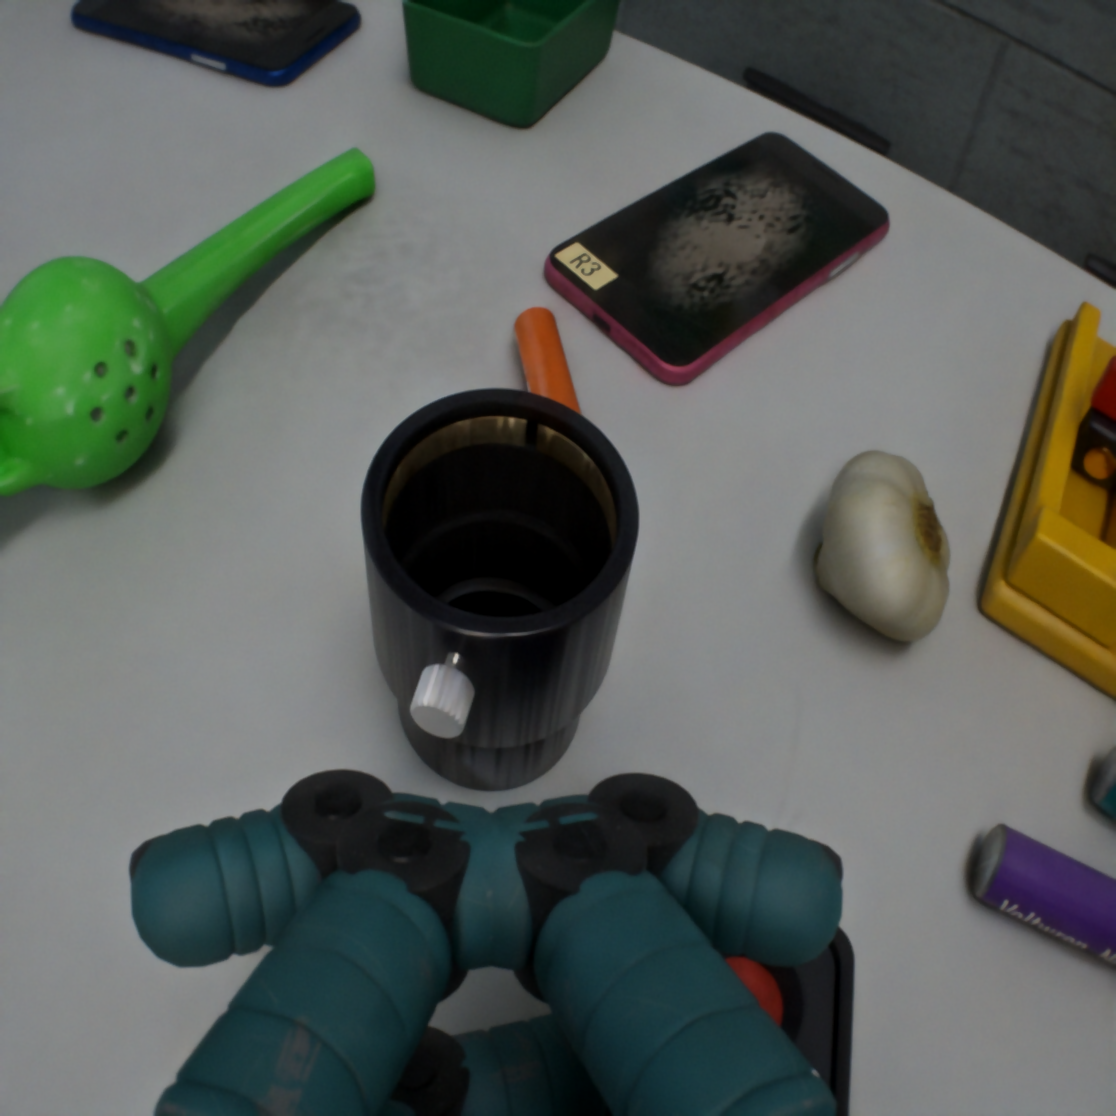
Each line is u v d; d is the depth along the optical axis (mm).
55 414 237
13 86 398
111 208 352
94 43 422
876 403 336
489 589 257
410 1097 129
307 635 262
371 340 324
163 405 268
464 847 119
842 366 344
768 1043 94
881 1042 219
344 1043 92
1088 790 262
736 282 347
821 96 1042
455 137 395
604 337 337
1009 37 878
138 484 282
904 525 256
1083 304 346
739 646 275
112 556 268
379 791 130
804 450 319
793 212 378
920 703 272
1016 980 230
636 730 258
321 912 107
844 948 192
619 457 210
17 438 240
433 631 186
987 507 316
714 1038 93
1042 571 269
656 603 280
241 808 234
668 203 370
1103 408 296
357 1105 91
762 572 290
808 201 384
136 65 412
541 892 115
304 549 276
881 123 1021
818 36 997
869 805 253
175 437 293
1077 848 251
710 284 345
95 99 394
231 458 291
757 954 123
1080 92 869
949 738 266
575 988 106
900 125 1010
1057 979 230
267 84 405
